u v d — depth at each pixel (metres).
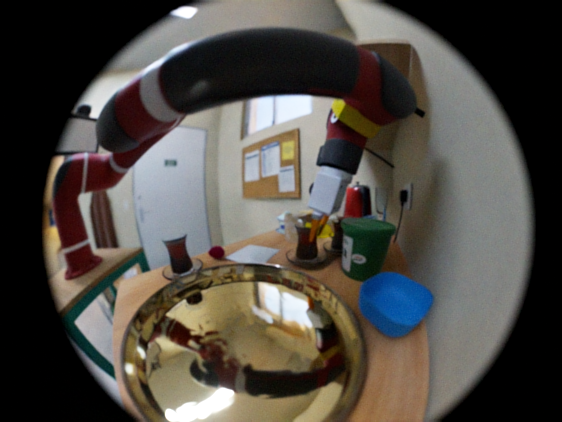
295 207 1.070
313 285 0.221
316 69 0.062
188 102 0.071
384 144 0.508
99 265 0.144
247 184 1.307
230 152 1.425
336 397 0.052
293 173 0.986
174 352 0.077
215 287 0.218
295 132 0.892
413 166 0.264
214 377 0.067
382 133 0.405
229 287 0.223
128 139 0.068
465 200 0.069
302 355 0.105
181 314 0.139
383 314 0.106
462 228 0.076
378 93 0.077
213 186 1.650
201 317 0.144
